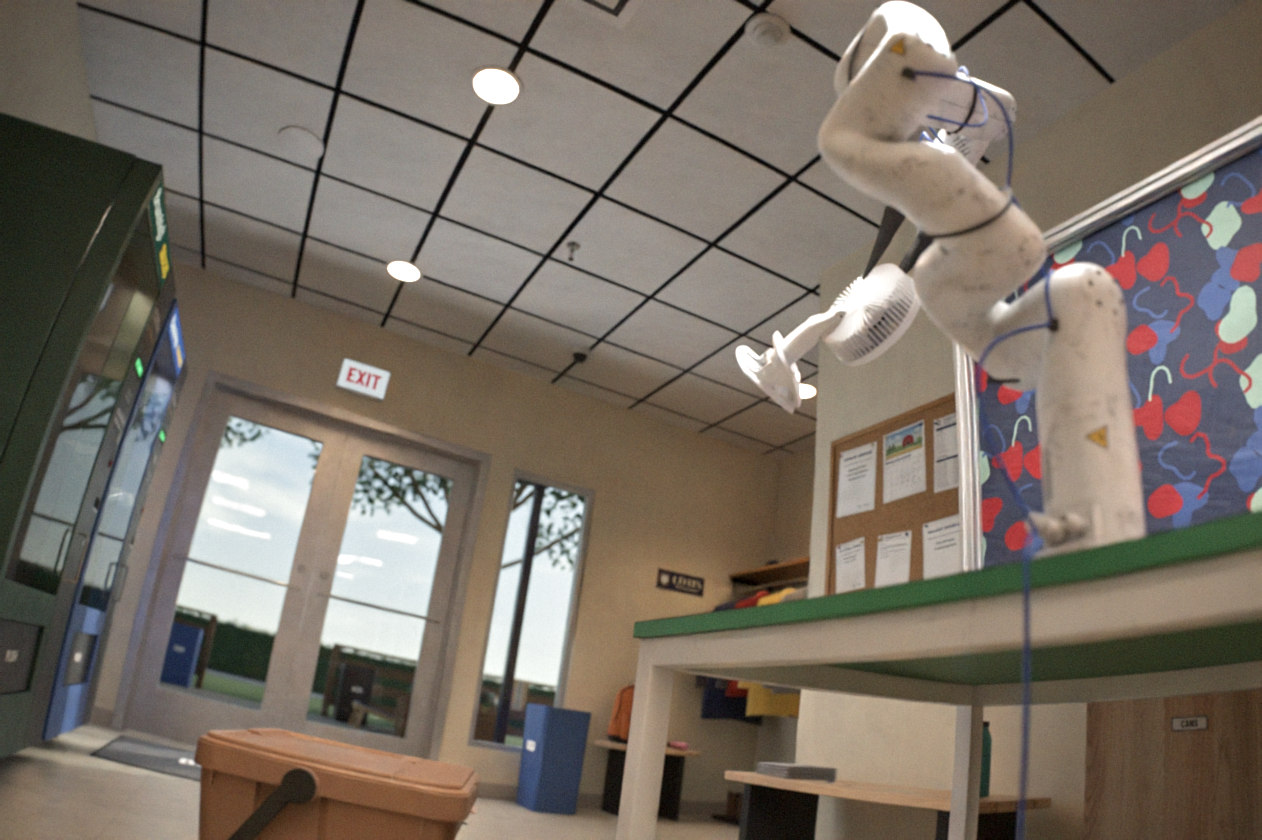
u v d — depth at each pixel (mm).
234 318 4265
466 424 4849
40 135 1707
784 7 2254
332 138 3073
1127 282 1466
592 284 3999
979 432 1755
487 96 2782
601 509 5158
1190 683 1075
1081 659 1018
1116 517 588
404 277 4119
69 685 2294
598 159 3079
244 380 4193
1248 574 440
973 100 887
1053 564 586
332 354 4526
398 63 2645
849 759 2555
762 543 5743
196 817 2061
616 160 3073
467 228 3641
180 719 3574
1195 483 1221
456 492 4766
